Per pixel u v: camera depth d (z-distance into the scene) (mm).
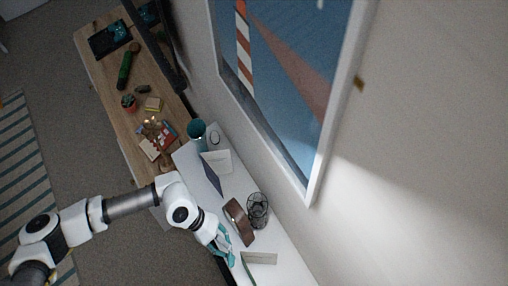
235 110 1151
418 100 402
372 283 766
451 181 411
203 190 1356
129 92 1925
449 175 409
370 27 415
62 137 2389
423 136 421
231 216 1170
